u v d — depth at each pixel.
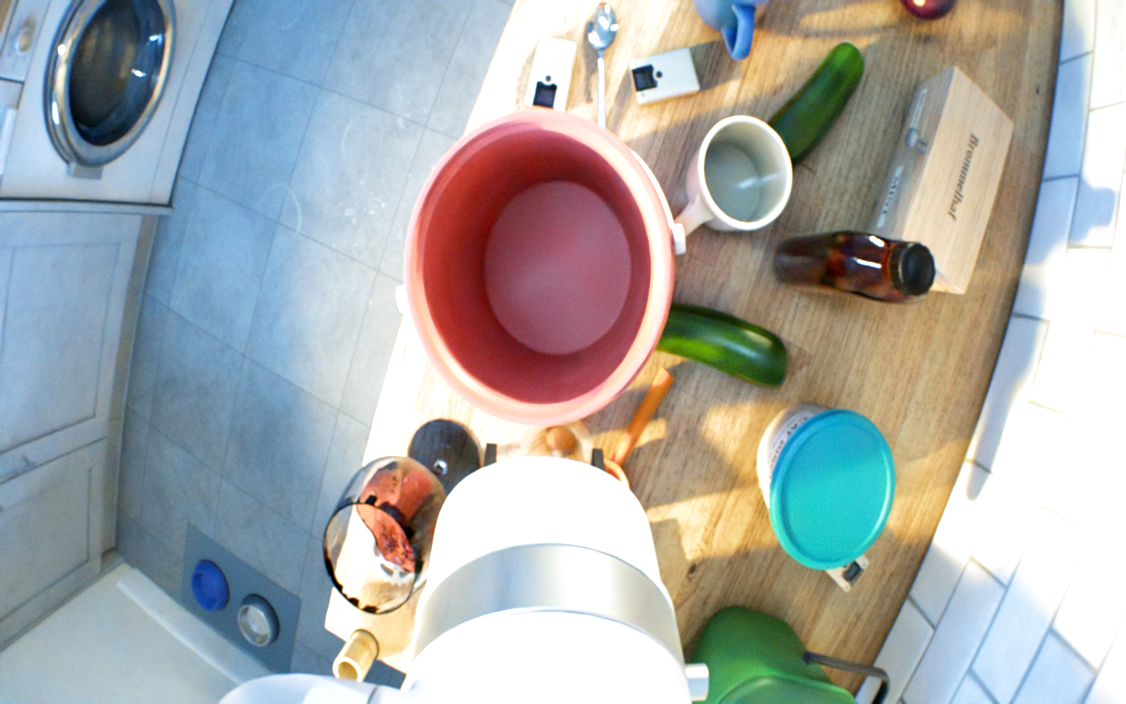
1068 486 0.397
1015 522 0.461
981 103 0.449
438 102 1.432
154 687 1.337
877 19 0.525
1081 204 0.449
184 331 1.544
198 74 1.384
